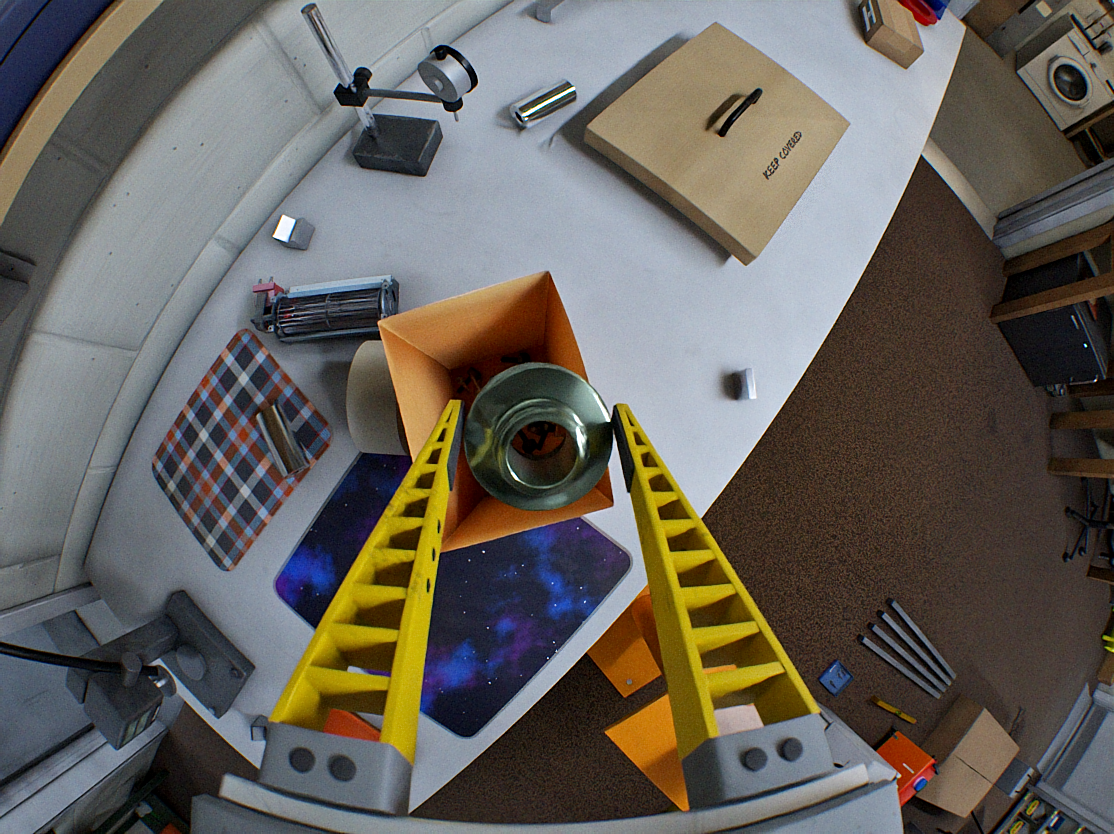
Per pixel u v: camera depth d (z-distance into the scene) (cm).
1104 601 152.6
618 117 47.9
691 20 56.0
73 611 128.6
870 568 144.9
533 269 53.4
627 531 52.6
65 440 37.3
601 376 53.2
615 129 47.8
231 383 51.3
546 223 53.7
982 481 148.4
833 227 55.2
